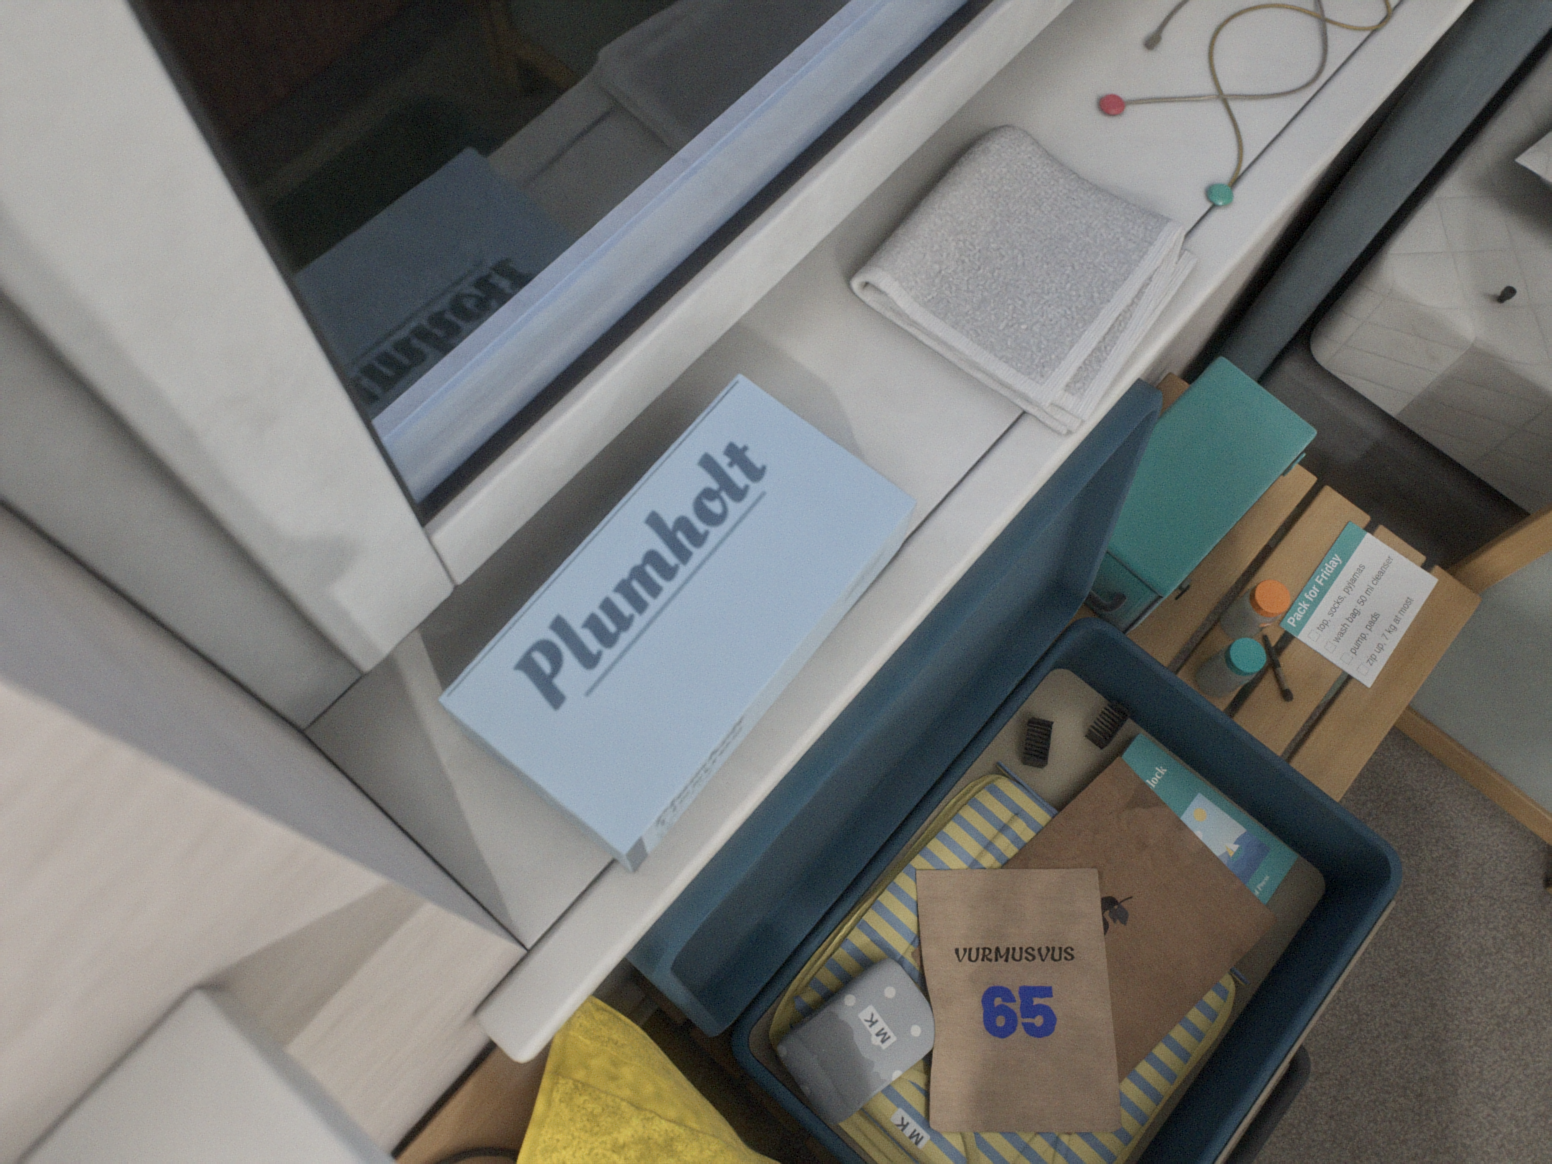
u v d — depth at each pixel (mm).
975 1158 1053
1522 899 1630
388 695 644
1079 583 1087
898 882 1133
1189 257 749
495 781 631
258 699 588
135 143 298
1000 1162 1055
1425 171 1211
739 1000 990
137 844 217
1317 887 1161
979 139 760
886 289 711
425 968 456
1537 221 1354
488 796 628
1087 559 1046
